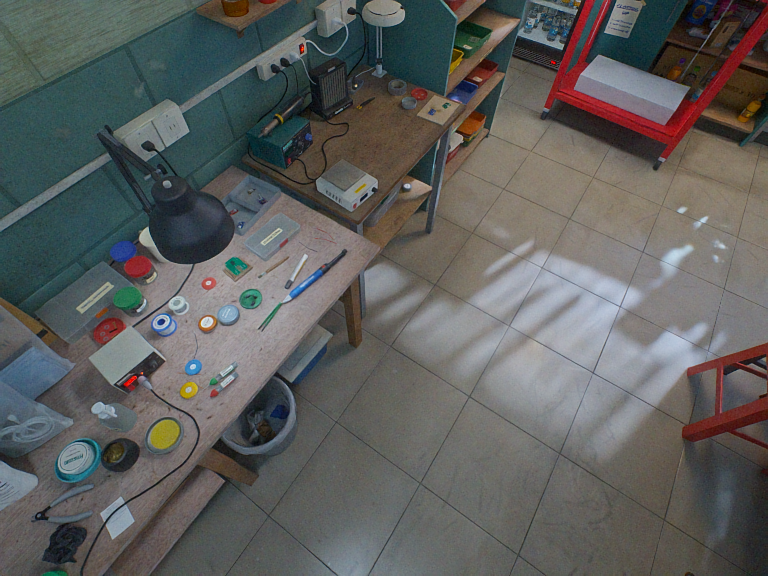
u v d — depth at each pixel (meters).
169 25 1.001
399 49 1.637
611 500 1.516
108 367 0.912
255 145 1.341
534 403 1.706
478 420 1.666
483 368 1.786
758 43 2.439
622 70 2.486
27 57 0.806
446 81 1.619
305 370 1.699
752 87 2.519
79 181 1.004
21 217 0.926
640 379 1.769
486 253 2.124
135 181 1.043
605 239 2.184
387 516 1.479
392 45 1.643
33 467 0.868
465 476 1.553
